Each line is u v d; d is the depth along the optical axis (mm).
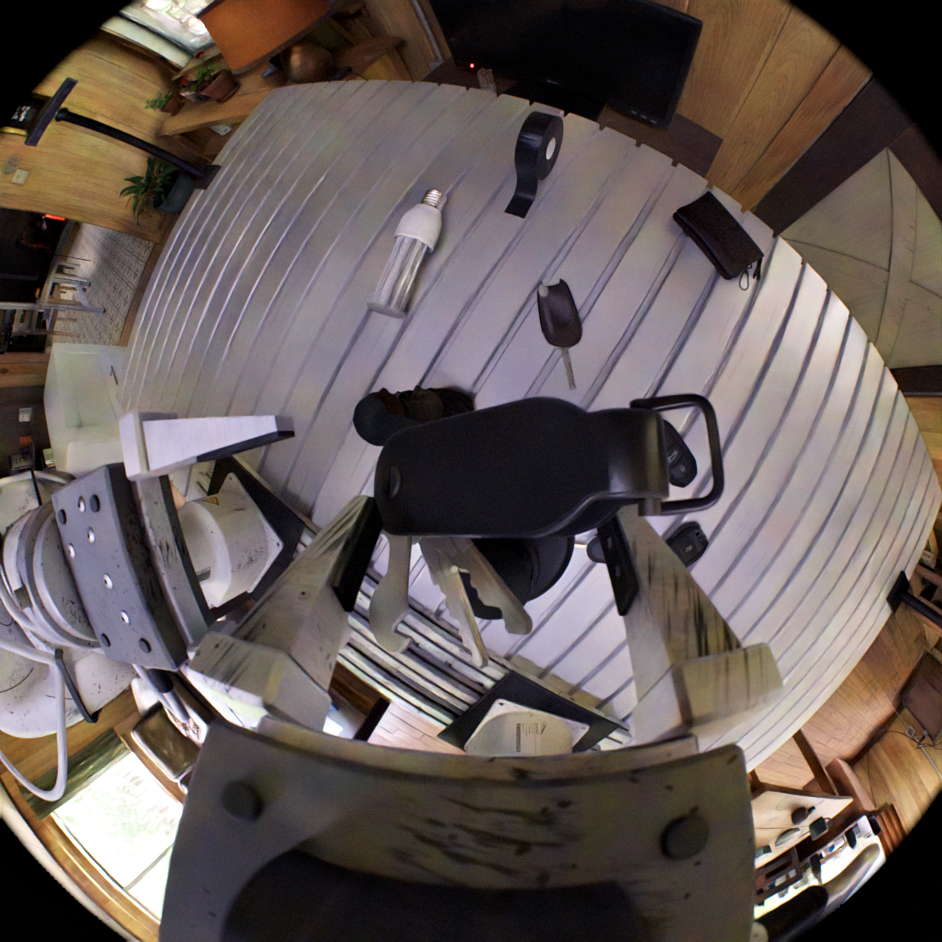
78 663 84
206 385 445
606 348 319
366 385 382
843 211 293
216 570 335
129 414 77
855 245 339
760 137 319
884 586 239
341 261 367
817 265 539
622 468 61
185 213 425
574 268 312
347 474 404
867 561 254
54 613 63
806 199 373
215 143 1071
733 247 245
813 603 286
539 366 338
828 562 277
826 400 257
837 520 267
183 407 466
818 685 285
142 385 502
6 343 1680
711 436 56
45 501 152
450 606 95
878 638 769
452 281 343
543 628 377
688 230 266
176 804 1037
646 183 271
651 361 310
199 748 1472
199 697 1499
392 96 310
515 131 292
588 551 340
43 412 1145
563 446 70
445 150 323
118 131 146
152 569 88
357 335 385
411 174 330
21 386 878
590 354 324
